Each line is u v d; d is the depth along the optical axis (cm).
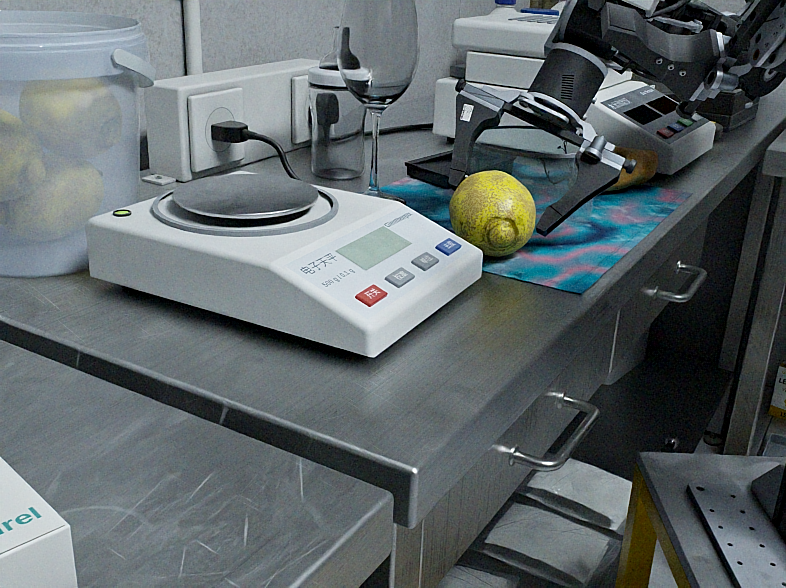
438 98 118.3
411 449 48.0
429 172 98.7
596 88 77.6
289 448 50.5
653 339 211.8
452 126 118.4
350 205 70.7
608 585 128.8
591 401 180.3
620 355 94.9
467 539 64.8
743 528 97.1
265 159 107.5
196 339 59.8
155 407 51.2
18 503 35.0
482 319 64.8
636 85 119.7
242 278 59.3
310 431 49.5
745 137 131.1
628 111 108.3
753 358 138.0
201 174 98.0
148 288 64.2
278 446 51.0
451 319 64.6
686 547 95.2
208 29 111.3
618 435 168.2
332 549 40.1
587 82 76.5
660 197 97.8
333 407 51.9
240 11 115.7
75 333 60.0
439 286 63.6
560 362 64.8
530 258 77.3
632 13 55.6
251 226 64.8
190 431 48.9
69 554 34.3
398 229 68.0
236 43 116.4
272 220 66.3
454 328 63.1
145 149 106.6
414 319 60.9
